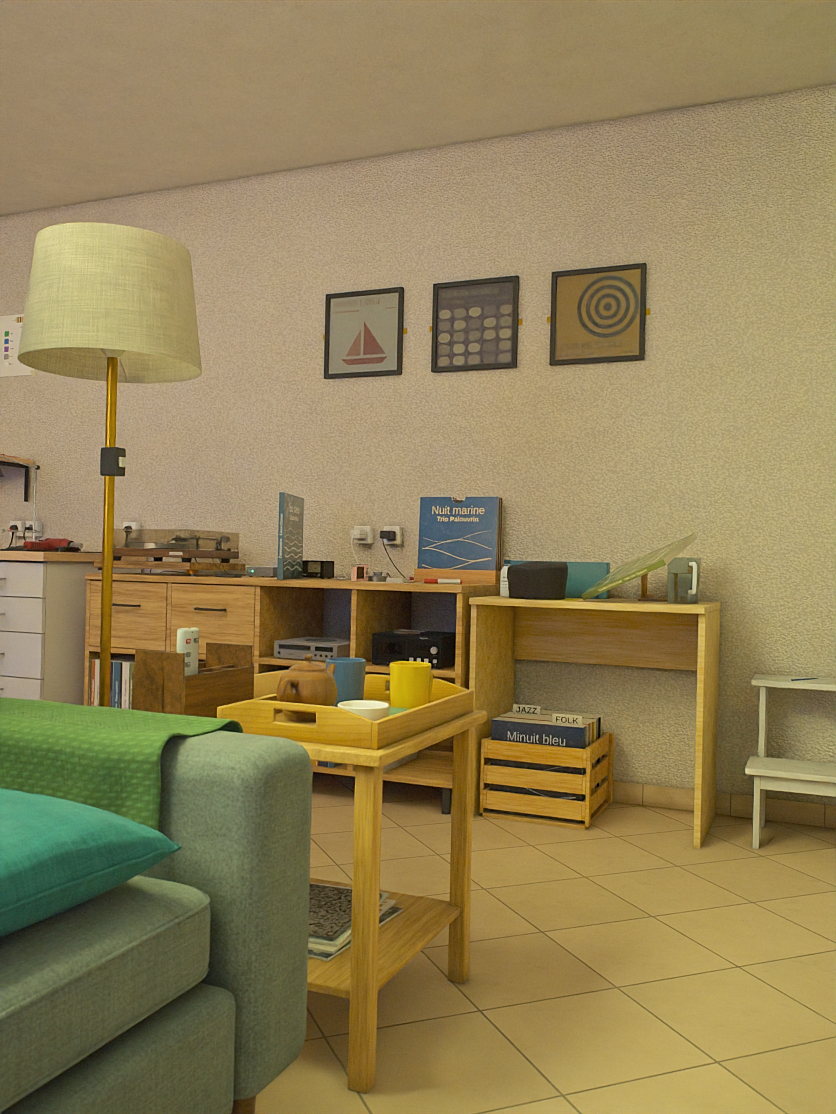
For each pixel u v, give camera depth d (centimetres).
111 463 199.7
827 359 323.0
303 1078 157.7
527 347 364.0
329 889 195.8
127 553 376.3
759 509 330.9
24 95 344.7
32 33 303.4
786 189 328.6
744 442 333.1
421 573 366.5
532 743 320.0
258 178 411.6
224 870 125.2
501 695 348.1
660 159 345.3
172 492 427.4
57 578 384.0
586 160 355.9
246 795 124.6
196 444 422.7
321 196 399.5
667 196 344.2
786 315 328.2
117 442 439.7
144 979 109.8
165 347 190.5
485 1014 181.6
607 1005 186.5
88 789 131.0
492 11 285.3
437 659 326.4
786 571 327.3
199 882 126.7
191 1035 114.2
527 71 319.5
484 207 371.4
